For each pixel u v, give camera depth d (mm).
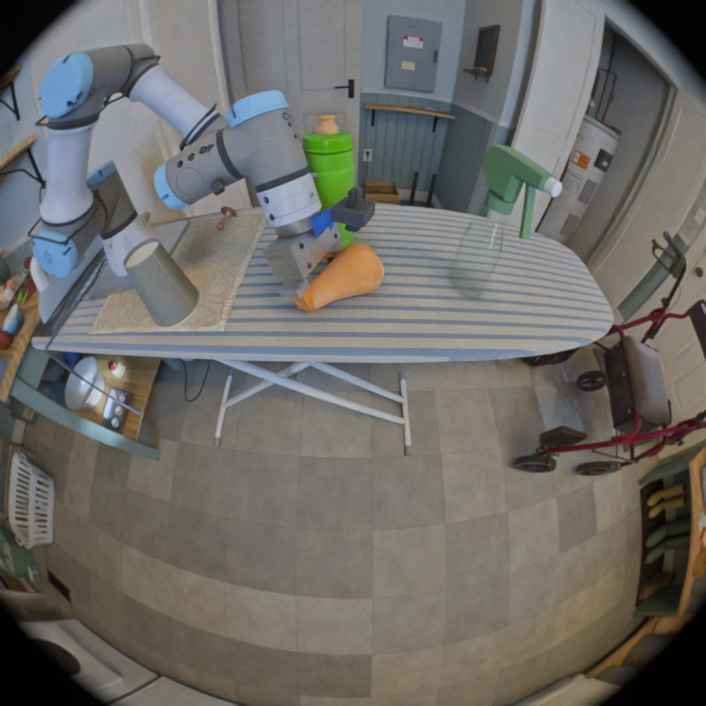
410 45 962
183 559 716
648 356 608
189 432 1043
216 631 537
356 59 1058
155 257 253
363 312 337
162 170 188
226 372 1221
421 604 669
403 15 789
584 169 1182
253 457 1006
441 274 381
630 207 1036
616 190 1177
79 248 222
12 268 500
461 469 986
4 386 234
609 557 601
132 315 334
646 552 497
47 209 144
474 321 333
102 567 563
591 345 1342
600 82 721
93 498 768
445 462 1006
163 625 481
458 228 459
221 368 1233
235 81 1096
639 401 538
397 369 1249
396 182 2043
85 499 749
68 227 184
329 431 1082
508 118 865
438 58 1026
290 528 853
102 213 256
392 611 658
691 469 409
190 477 930
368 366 1256
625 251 1197
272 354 309
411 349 309
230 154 188
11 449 646
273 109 168
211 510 862
